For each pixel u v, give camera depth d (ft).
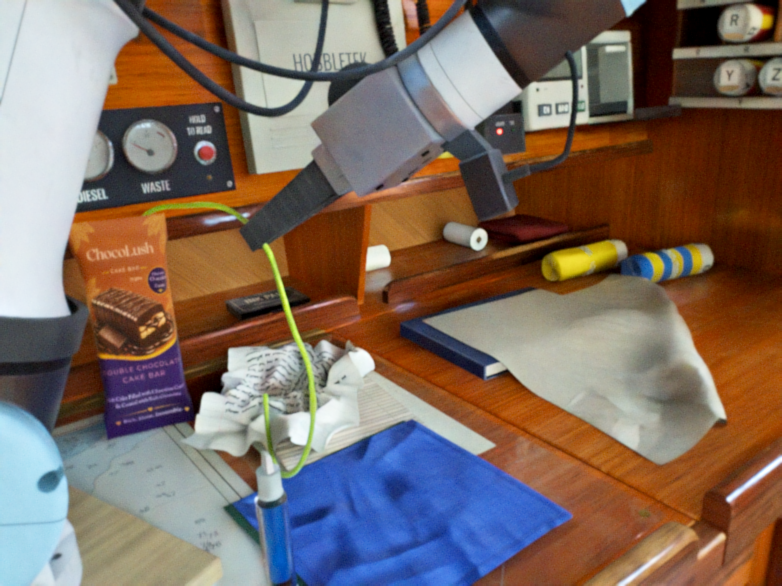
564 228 3.965
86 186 1.931
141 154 2.010
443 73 1.352
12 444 0.727
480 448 1.827
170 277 3.130
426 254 3.772
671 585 1.342
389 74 1.352
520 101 2.739
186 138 2.088
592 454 1.777
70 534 1.349
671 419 1.900
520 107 2.746
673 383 2.053
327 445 1.842
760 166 3.137
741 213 3.258
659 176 3.565
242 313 2.824
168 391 1.943
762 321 2.611
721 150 3.267
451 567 1.361
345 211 2.902
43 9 0.715
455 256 3.706
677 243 3.569
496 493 1.589
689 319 2.664
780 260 3.160
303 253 3.311
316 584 1.345
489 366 2.233
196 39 0.952
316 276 3.255
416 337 2.532
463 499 1.573
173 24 0.954
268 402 1.952
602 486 1.641
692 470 1.689
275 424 1.846
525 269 3.413
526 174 1.409
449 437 1.888
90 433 1.999
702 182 3.381
